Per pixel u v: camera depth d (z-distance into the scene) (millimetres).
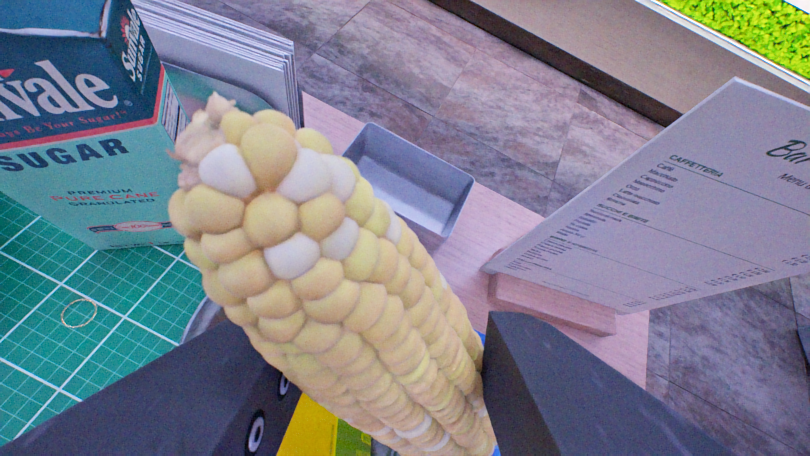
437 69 1576
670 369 1162
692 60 1589
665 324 1240
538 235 224
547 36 1706
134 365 216
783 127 122
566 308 290
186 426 51
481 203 341
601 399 61
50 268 228
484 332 282
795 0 1377
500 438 77
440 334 66
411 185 328
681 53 1587
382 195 316
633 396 62
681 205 169
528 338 79
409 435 76
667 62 1624
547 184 1414
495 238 326
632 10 1551
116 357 215
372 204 51
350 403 63
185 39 220
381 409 64
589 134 1623
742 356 1256
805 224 160
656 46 1603
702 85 1632
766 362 1270
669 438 53
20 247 230
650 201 171
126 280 236
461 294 292
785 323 1378
